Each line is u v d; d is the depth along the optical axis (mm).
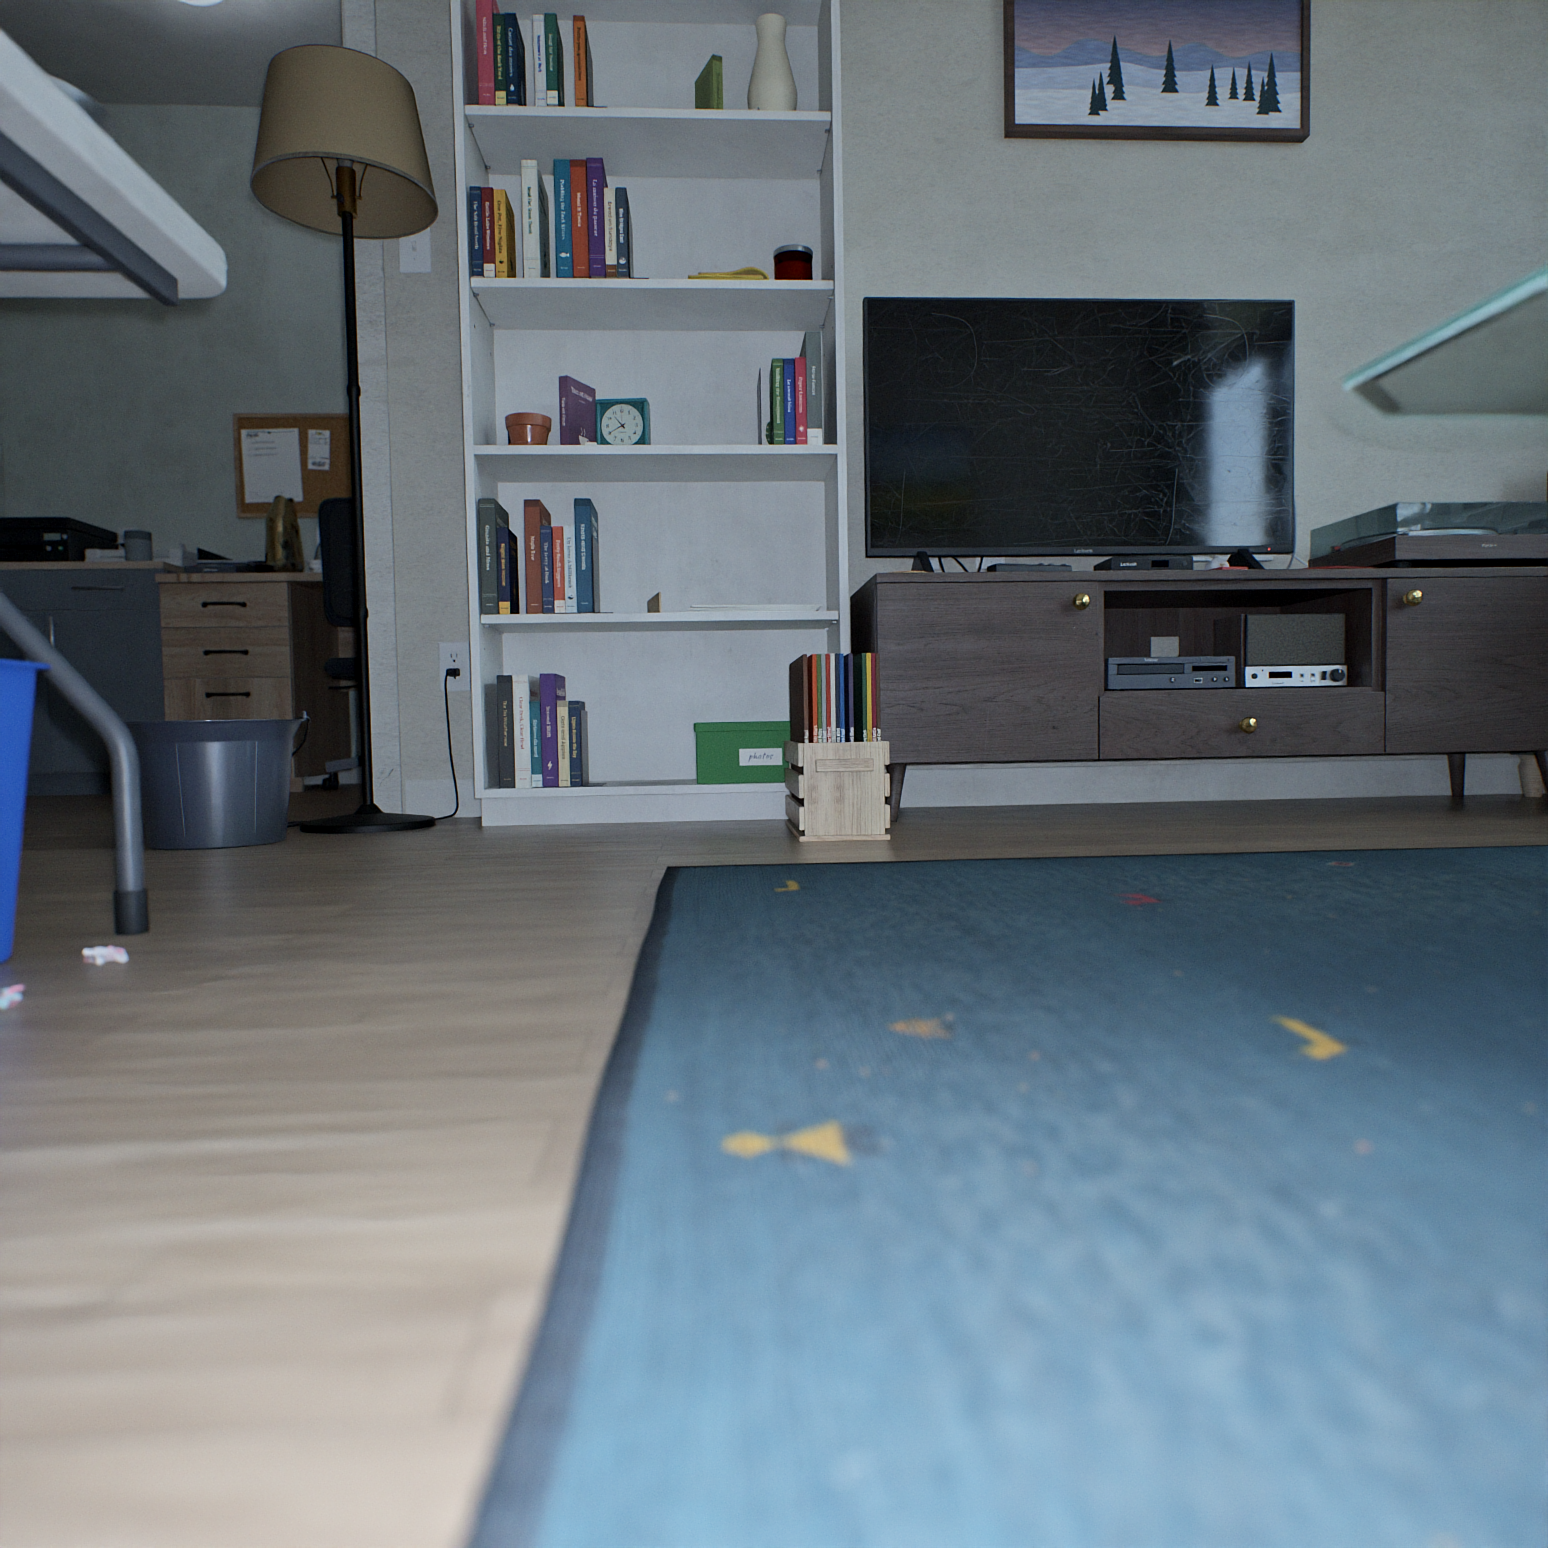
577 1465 286
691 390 2516
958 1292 371
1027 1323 353
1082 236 2593
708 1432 298
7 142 904
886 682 2191
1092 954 918
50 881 1551
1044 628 2206
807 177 2498
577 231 2241
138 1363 356
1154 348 2412
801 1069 611
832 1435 296
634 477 2470
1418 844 1705
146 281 1129
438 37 2480
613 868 1585
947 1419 303
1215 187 2607
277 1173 508
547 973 913
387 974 920
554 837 2051
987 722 2208
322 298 4264
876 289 2568
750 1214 430
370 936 1092
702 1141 507
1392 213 2637
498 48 2212
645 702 2543
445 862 1692
